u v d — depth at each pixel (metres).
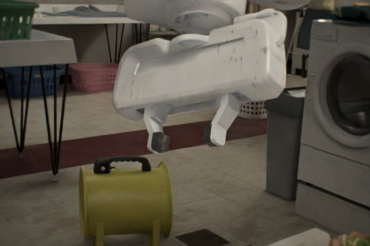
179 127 5.232
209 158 4.405
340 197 3.215
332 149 3.166
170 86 0.615
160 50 0.640
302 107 3.469
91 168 4.060
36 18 5.724
